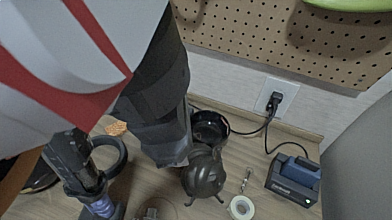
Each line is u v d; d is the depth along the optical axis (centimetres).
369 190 44.1
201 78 67.3
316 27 43.6
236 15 48.4
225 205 50.0
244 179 54.0
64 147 22.7
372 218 42.4
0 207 7.6
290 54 49.4
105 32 6.1
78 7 5.0
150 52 12.3
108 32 6.2
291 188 48.8
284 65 51.7
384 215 40.7
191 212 48.4
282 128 66.5
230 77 62.8
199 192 45.2
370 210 43.0
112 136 57.5
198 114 63.0
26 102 5.2
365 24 40.7
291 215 49.4
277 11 44.5
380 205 41.6
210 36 54.3
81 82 5.6
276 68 55.4
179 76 16.2
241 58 57.4
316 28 43.7
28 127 5.8
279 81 56.9
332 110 56.9
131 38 7.3
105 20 6.0
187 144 22.1
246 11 46.9
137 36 7.7
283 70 55.0
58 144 22.1
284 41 48.0
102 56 6.1
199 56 62.2
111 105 7.9
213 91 69.0
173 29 13.8
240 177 55.2
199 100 72.5
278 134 66.2
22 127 5.7
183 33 56.7
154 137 20.8
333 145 62.2
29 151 8.3
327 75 49.2
